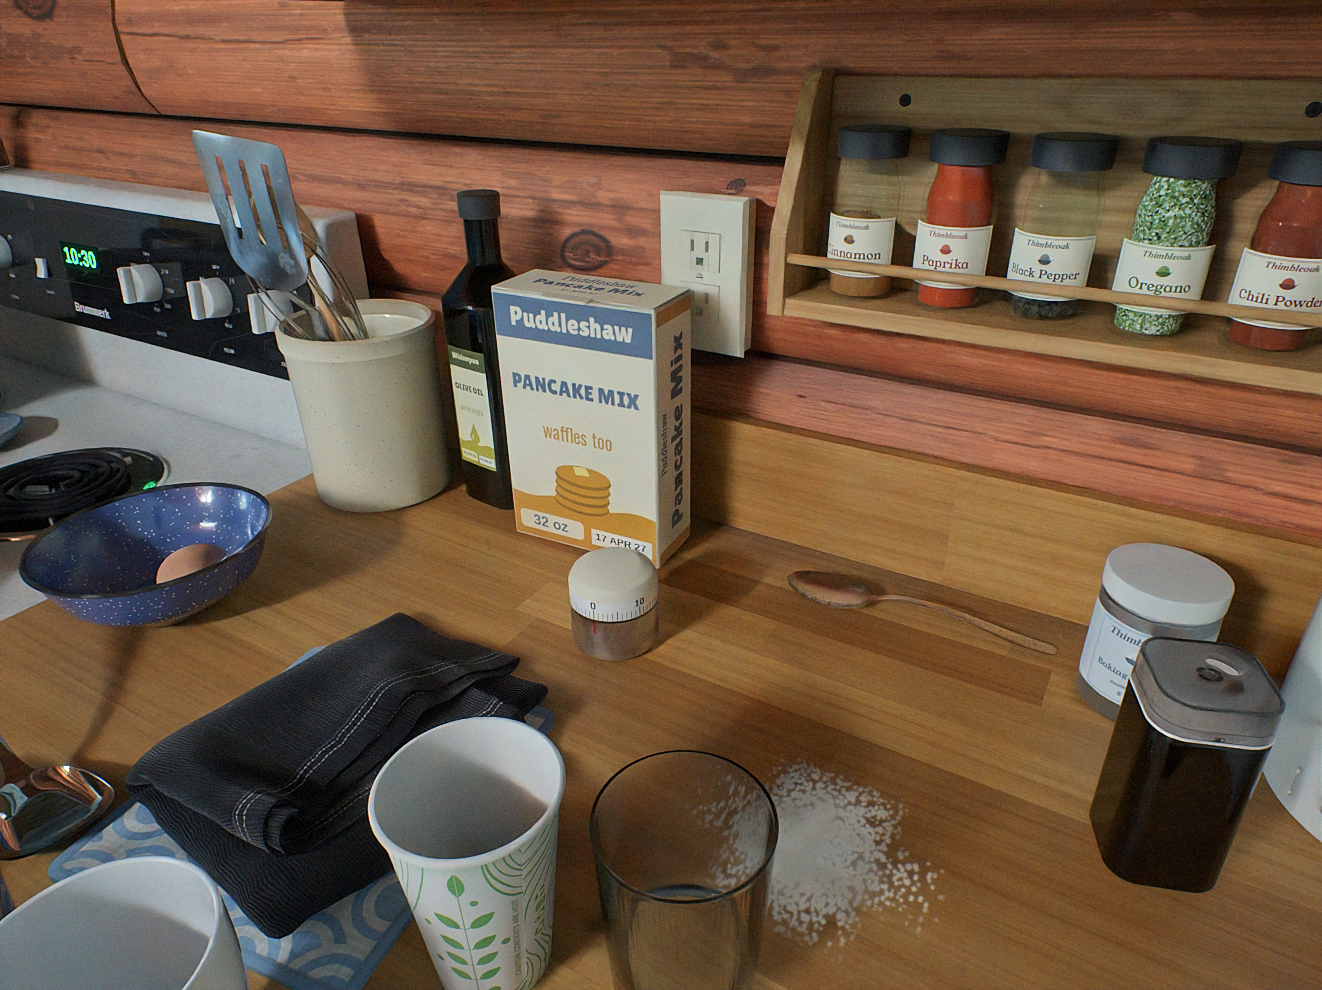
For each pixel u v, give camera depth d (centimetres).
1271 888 44.3
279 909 41.2
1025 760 52.0
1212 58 48.7
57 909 33.1
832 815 48.3
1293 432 55.0
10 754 50.3
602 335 63.2
